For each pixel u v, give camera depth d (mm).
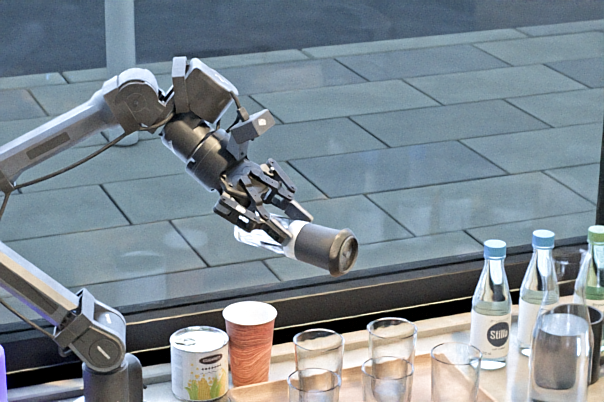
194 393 2274
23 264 2106
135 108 2014
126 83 2010
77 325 2102
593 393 2315
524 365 2401
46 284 2109
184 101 2025
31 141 2031
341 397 2286
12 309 2091
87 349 2119
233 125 2052
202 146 2024
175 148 2047
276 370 2380
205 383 2269
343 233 1993
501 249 2325
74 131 2028
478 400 2271
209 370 2264
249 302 2341
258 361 2302
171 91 2059
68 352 2141
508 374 2372
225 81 2059
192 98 2029
